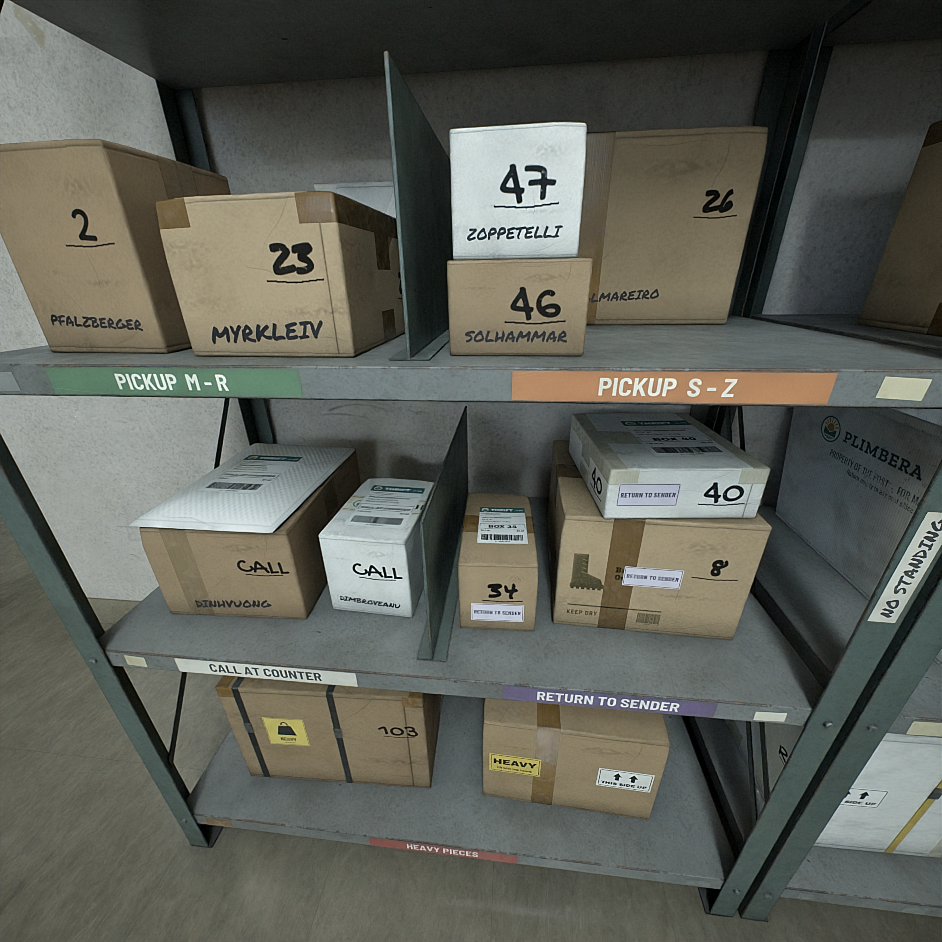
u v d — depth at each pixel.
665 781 0.792
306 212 0.356
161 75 0.651
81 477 1.095
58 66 0.718
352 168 0.737
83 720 1.032
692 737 0.973
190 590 0.615
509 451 0.935
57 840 0.811
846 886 0.653
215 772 0.818
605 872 0.689
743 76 0.633
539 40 0.571
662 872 0.673
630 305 0.615
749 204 0.550
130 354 0.445
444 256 0.549
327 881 0.750
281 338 0.405
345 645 0.580
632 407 0.864
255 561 0.582
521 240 0.371
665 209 0.561
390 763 0.760
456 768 0.818
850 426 0.662
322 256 0.369
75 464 1.079
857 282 0.730
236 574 0.595
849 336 0.516
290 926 0.699
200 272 0.389
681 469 0.488
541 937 0.683
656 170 0.544
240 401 0.903
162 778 0.703
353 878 0.753
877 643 0.431
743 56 0.624
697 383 0.343
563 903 0.719
